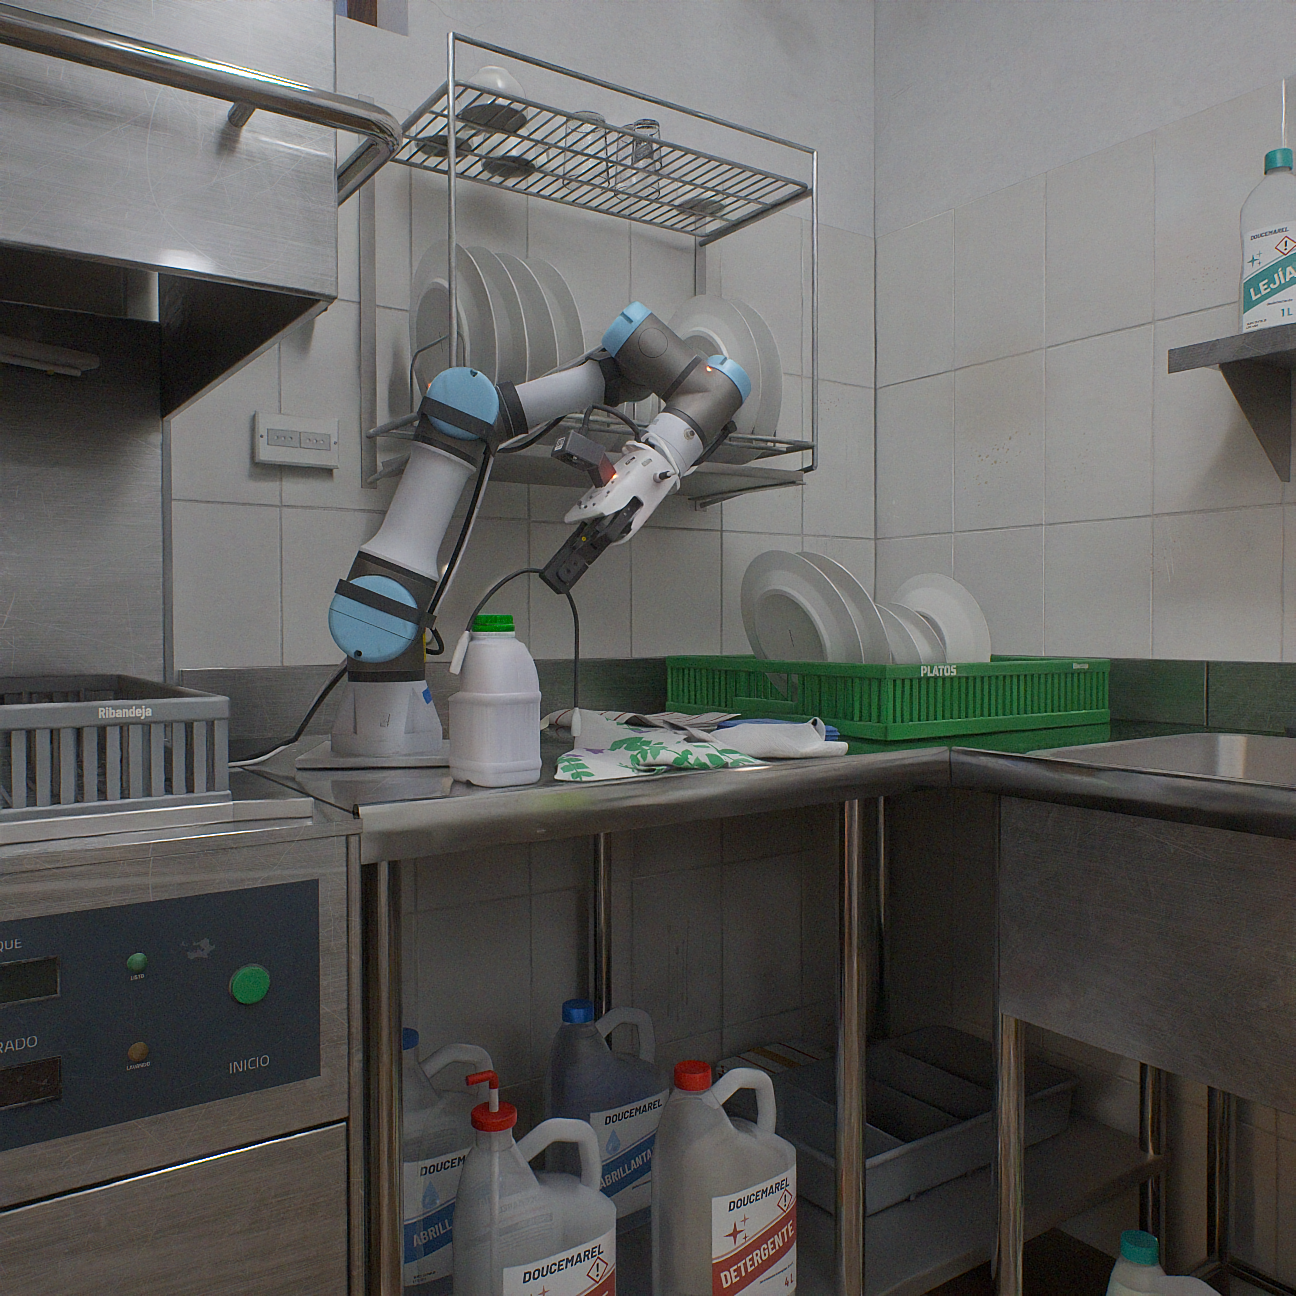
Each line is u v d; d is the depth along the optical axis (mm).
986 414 2024
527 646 1805
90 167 795
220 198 846
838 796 1237
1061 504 1897
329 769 1208
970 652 1770
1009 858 1282
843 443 2200
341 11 1774
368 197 1635
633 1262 1413
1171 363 1507
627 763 1216
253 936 859
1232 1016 1070
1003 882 1289
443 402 1140
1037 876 1251
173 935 826
